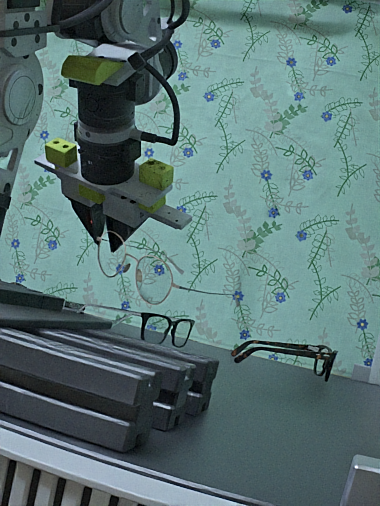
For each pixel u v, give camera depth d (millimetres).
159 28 656
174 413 403
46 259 1313
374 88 1206
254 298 1213
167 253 1251
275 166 1230
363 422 619
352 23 1223
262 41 1260
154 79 689
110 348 411
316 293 1182
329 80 1220
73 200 755
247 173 1232
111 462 309
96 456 311
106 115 649
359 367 1111
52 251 1313
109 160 683
